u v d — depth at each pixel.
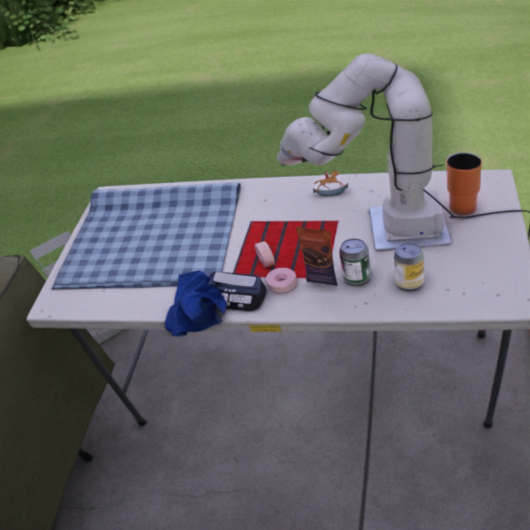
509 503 1.726
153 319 1.560
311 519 1.815
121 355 2.445
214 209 1.838
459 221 1.632
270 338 2.383
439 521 1.731
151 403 2.248
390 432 1.994
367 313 1.456
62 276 1.731
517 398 1.993
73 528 1.909
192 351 2.400
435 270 1.518
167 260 1.705
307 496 1.876
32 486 1.653
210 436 2.103
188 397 2.242
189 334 2.468
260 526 1.825
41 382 1.757
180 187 1.907
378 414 2.054
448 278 1.491
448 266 1.520
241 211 1.820
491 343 2.180
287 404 2.149
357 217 1.714
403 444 1.952
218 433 2.107
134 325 1.581
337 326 1.466
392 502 1.809
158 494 1.964
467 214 1.644
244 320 1.507
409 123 1.257
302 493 1.887
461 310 1.411
